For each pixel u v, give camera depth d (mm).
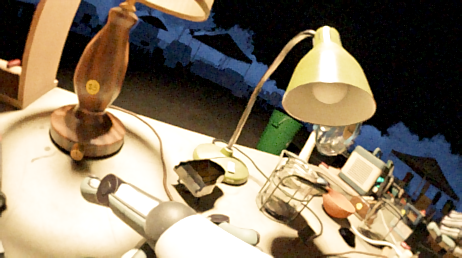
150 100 2805
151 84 3728
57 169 162
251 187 420
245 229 90
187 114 3148
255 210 341
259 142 3344
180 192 284
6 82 155
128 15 201
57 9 172
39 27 145
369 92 172
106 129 257
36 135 169
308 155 647
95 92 211
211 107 4625
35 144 158
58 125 191
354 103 245
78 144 197
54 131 184
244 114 414
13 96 156
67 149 194
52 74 264
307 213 423
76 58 2585
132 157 292
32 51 154
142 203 63
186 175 275
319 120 283
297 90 274
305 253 274
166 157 354
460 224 118
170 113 2760
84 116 227
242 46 30080
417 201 4886
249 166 528
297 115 279
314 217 418
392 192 1655
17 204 82
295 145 5777
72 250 101
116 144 264
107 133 254
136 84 3172
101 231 143
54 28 195
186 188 283
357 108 238
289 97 260
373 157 796
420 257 1873
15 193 88
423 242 2788
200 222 54
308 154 646
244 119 415
